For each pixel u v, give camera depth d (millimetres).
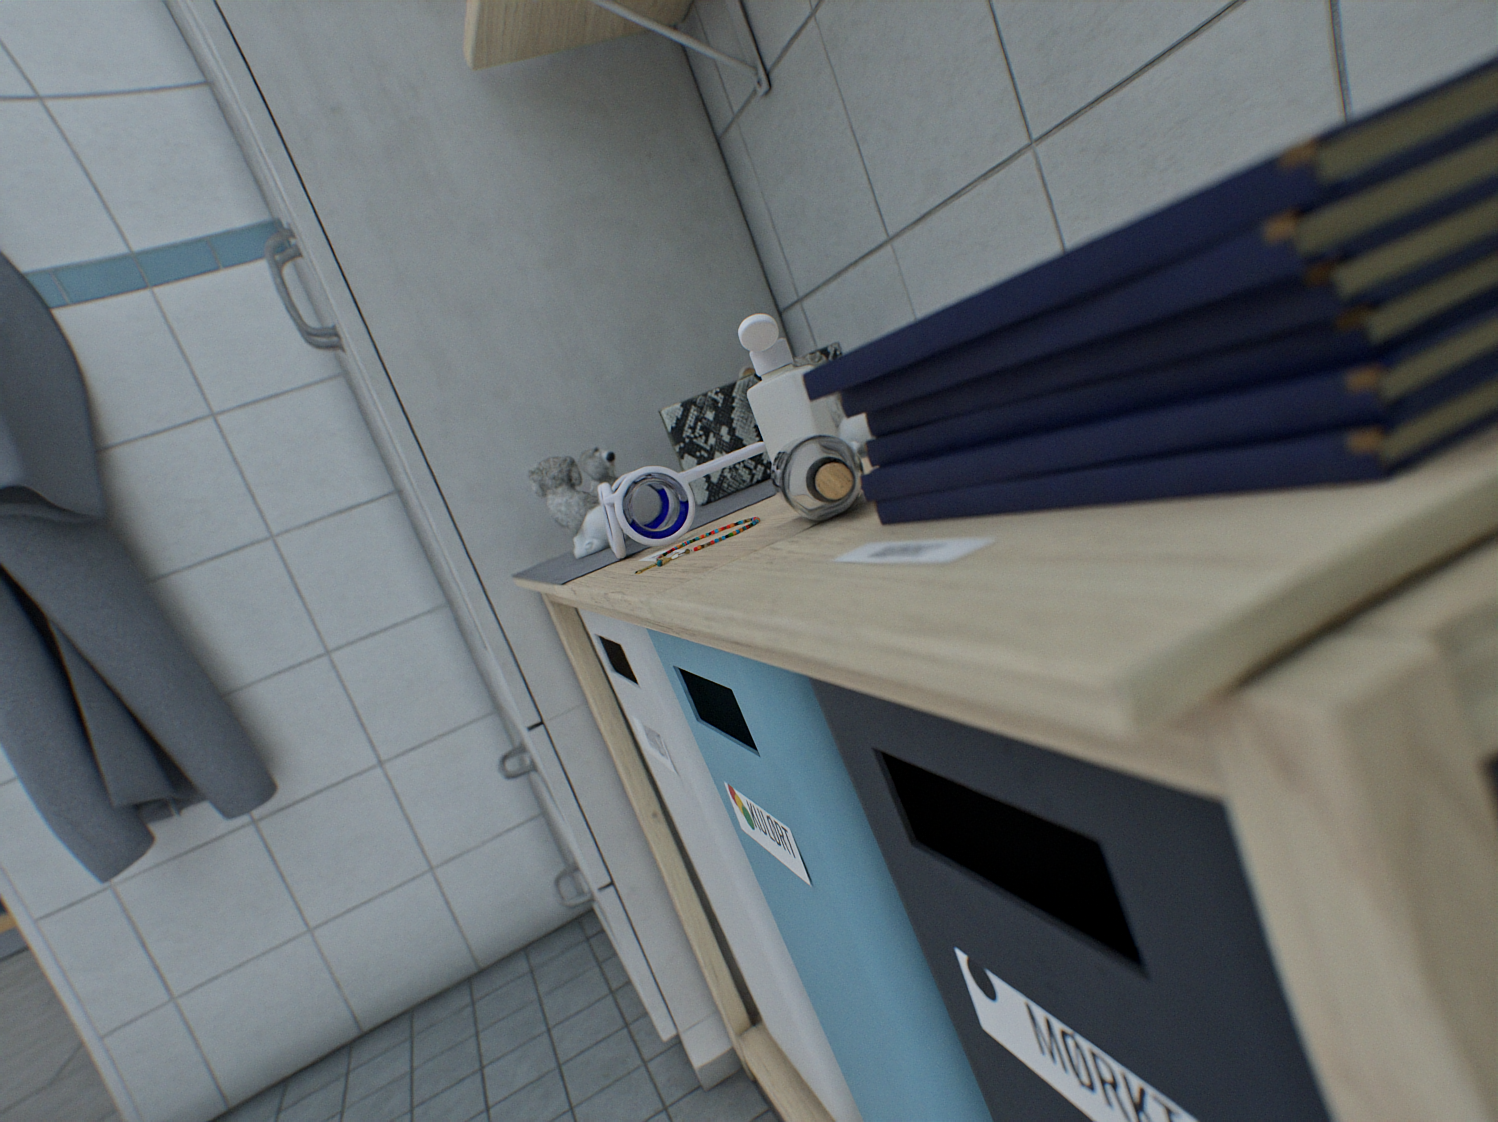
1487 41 410
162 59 1356
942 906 357
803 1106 892
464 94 928
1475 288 194
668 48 999
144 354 1355
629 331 995
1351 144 166
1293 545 159
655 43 994
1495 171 183
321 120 884
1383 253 180
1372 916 138
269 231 1406
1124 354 223
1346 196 168
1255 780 147
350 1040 1487
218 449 1392
